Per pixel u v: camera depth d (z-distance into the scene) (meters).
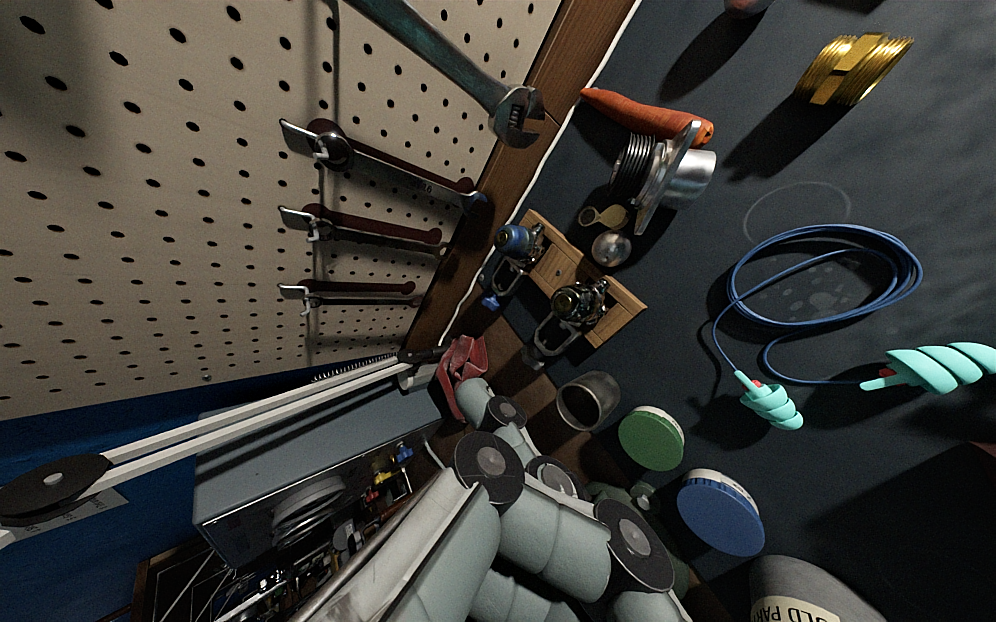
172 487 0.509
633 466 0.297
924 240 0.162
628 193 0.255
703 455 0.249
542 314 0.379
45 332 0.213
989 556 0.153
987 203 0.148
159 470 0.451
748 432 0.226
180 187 0.193
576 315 0.247
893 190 0.169
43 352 0.222
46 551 0.450
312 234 0.241
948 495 0.161
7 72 0.130
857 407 0.184
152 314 0.245
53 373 0.237
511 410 0.092
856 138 0.178
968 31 0.149
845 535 0.191
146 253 0.210
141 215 0.193
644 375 0.284
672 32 0.250
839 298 0.187
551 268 0.340
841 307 0.187
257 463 0.355
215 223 0.220
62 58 0.135
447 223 0.356
